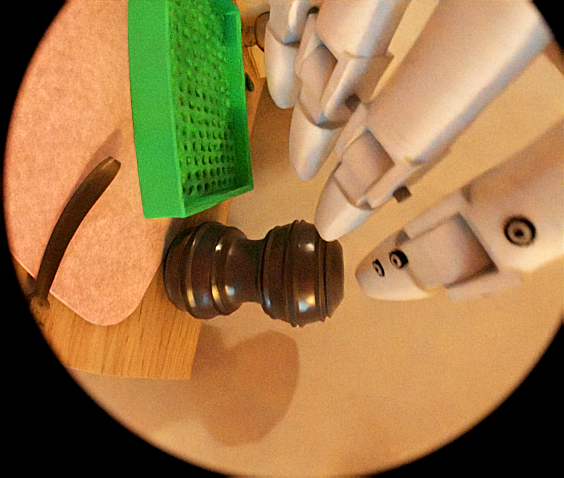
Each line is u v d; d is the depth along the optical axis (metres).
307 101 0.059
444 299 0.183
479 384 0.145
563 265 0.173
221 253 0.134
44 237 0.079
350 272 0.208
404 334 0.175
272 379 0.173
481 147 0.256
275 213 0.255
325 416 0.154
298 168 0.077
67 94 0.089
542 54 0.335
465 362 0.156
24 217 0.072
